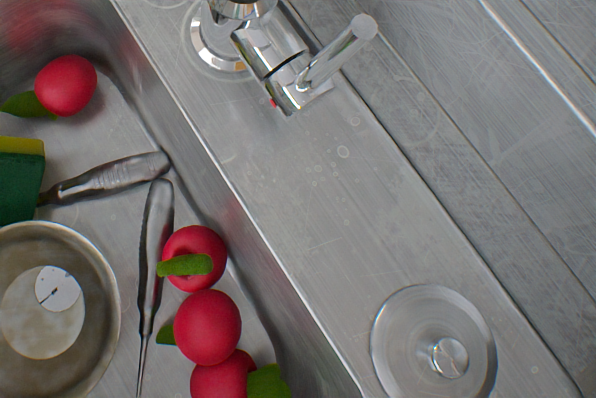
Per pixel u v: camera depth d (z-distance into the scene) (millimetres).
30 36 502
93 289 490
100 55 553
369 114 358
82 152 544
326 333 321
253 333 492
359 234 336
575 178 285
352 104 360
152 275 485
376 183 345
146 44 375
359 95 365
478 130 339
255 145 353
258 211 340
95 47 540
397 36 364
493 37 284
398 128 359
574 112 262
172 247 470
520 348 315
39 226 474
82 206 527
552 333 320
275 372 449
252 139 354
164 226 494
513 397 307
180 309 445
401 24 353
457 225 339
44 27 502
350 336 318
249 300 500
